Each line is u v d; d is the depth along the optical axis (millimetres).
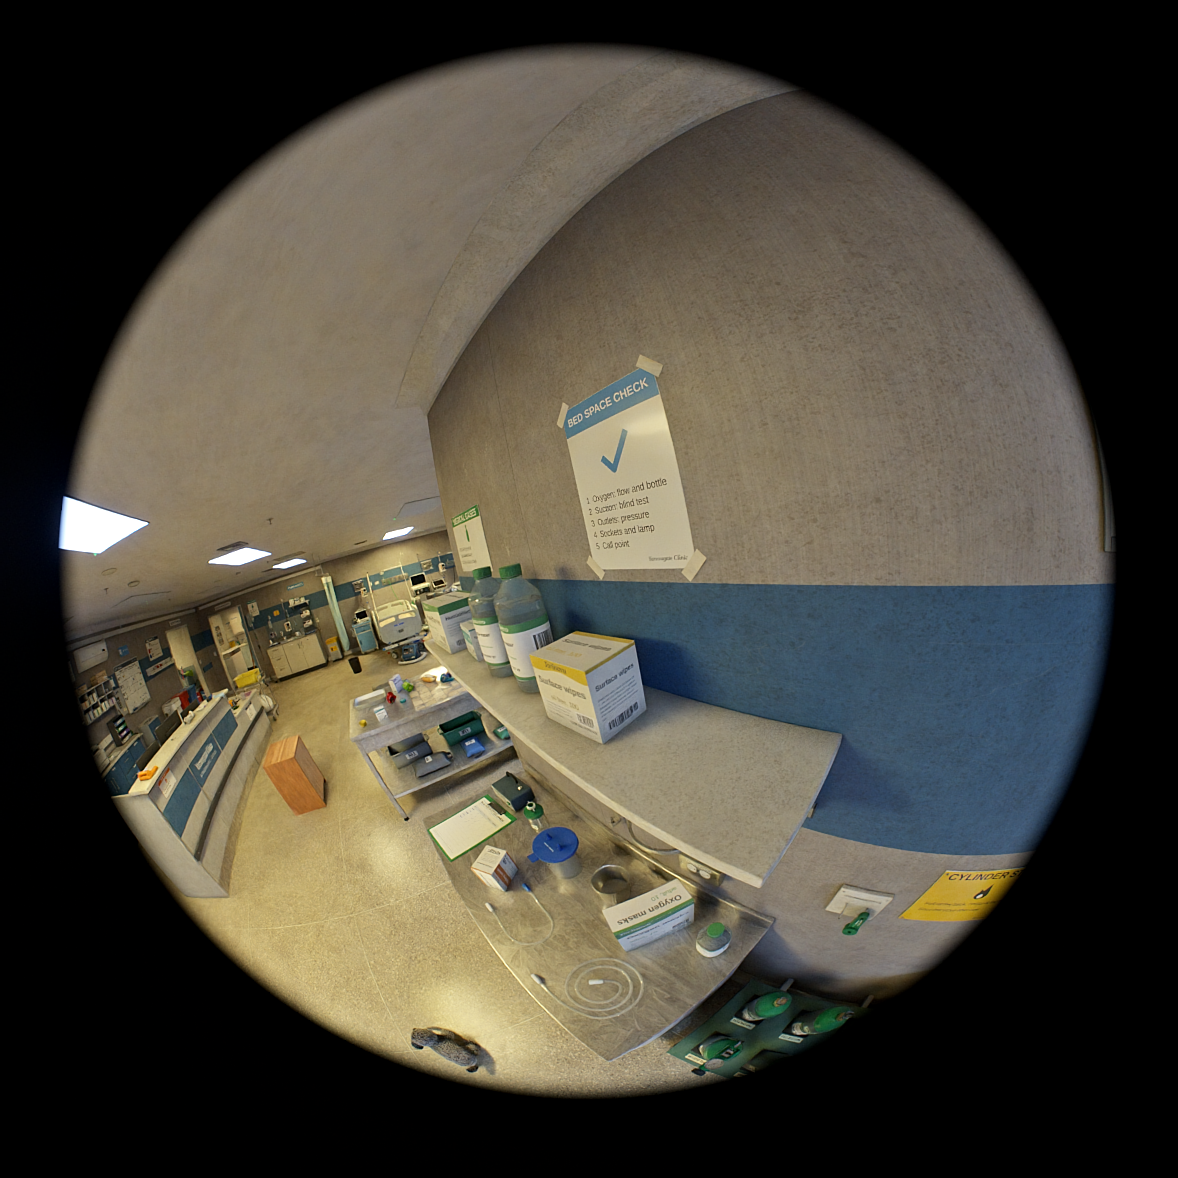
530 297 513
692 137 146
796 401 263
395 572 8048
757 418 303
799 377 251
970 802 123
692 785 309
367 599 7545
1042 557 80
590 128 172
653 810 287
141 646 1650
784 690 355
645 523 470
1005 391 78
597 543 563
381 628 5851
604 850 846
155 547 845
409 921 950
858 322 177
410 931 875
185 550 1295
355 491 2272
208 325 211
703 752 358
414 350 812
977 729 143
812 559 299
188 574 1911
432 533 8702
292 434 956
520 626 591
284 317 386
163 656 2337
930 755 192
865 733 268
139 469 314
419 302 604
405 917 974
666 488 425
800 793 241
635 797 312
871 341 177
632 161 224
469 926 997
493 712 577
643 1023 195
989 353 76
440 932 918
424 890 1226
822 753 279
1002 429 96
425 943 812
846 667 285
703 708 450
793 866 358
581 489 558
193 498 818
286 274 269
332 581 6940
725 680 427
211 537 1455
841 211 113
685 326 323
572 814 1044
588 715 427
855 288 160
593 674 415
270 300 304
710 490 377
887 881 196
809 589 309
